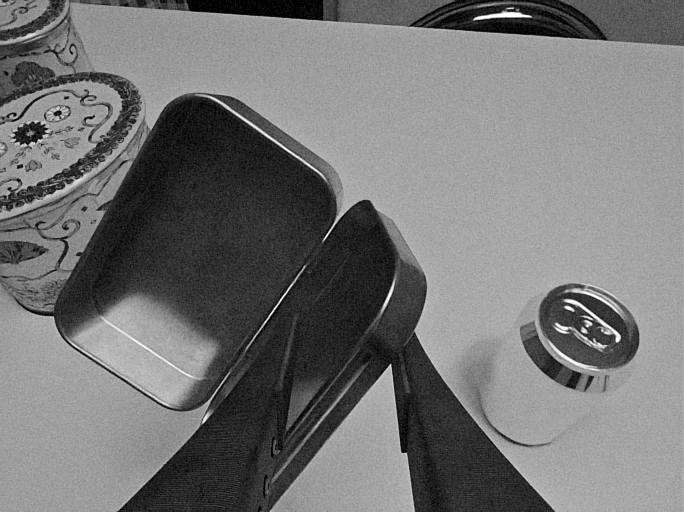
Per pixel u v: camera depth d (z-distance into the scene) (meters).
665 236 0.477
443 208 0.494
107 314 0.184
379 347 0.103
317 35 0.649
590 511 0.349
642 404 0.390
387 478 0.360
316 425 0.108
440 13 0.878
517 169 0.523
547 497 0.353
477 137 0.549
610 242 0.473
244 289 0.176
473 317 0.430
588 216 0.490
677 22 0.836
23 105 0.378
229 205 0.169
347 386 0.105
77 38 0.481
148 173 0.164
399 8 0.871
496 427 0.369
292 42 0.640
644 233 0.479
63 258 0.379
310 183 0.165
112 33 0.649
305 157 0.146
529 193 0.505
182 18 0.668
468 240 0.474
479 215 0.490
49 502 0.350
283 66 0.614
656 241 0.474
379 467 0.364
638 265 0.459
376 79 0.601
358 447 0.371
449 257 0.463
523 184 0.512
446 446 0.081
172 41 0.640
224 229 0.172
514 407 0.332
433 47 0.636
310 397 0.130
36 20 0.439
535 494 0.071
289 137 0.158
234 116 0.141
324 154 0.533
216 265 0.175
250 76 0.603
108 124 0.368
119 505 0.349
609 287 0.447
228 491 0.071
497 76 0.606
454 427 0.086
